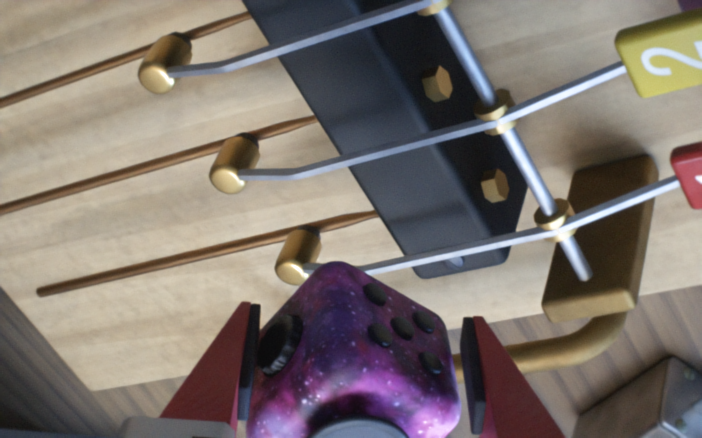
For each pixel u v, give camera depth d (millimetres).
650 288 386
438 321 267
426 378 248
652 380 428
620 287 317
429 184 333
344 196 396
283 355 249
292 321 253
